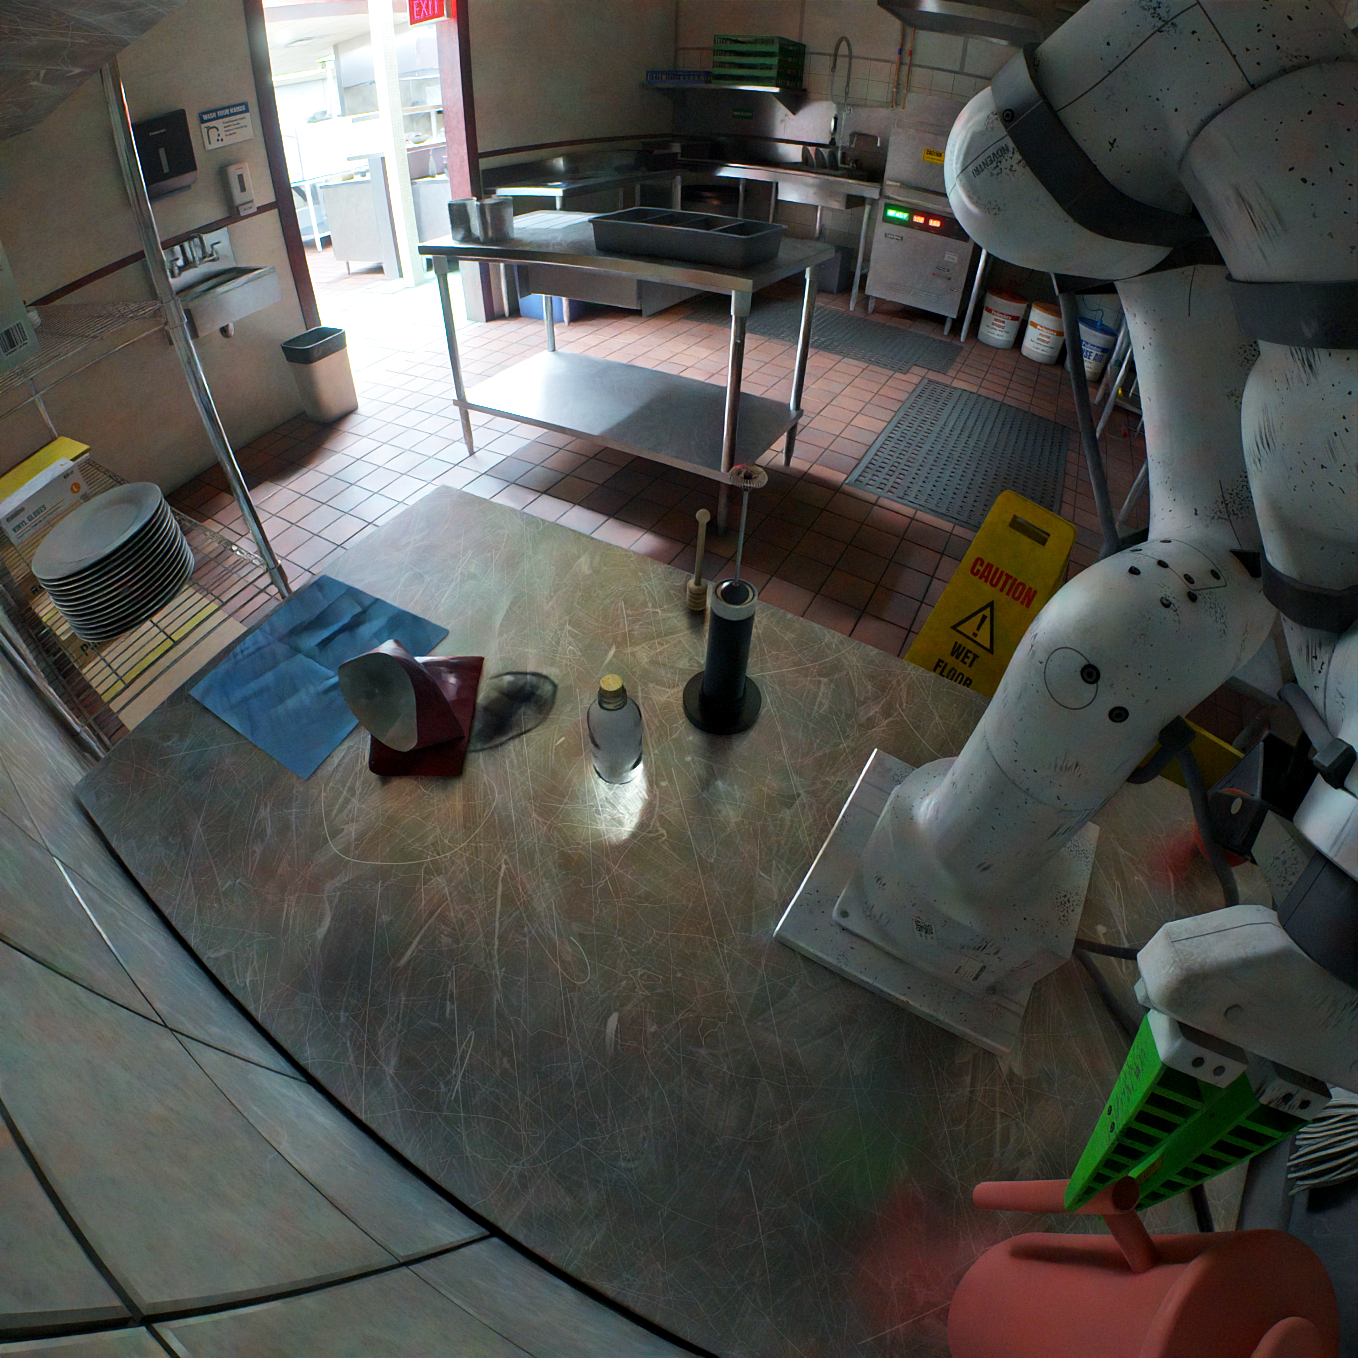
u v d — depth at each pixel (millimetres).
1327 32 67
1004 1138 330
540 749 522
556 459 2562
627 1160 329
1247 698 1755
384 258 4678
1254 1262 132
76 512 882
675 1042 378
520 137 3186
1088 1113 335
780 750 528
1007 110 154
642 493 2399
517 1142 332
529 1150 329
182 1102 170
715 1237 299
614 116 3710
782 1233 300
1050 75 140
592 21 3015
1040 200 169
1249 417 164
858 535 2270
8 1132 76
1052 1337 173
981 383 3404
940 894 352
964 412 3066
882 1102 351
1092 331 3458
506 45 2675
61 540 838
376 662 547
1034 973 349
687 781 507
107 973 214
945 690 576
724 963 413
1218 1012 152
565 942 419
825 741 535
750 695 553
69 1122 100
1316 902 142
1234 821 215
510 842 467
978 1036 363
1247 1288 126
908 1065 366
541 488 2413
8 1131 76
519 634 607
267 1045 348
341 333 2630
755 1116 347
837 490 2473
